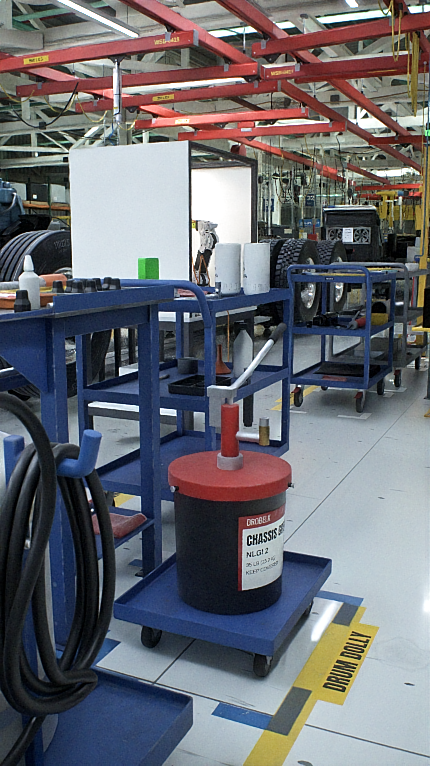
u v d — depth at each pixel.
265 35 9.056
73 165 3.633
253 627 1.784
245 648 1.699
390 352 5.260
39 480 0.996
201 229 3.772
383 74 10.102
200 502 1.802
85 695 1.095
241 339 3.008
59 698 1.061
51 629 1.244
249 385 2.736
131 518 2.266
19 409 0.927
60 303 1.723
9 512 0.990
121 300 1.967
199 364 3.341
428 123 7.333
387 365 5.310
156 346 2.235
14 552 0.977
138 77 10.766
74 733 1.275
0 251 4.212
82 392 2.658
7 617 0.980
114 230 3.591
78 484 1.098
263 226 9.277
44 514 0.968
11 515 0.991
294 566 2.131
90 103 12.814
